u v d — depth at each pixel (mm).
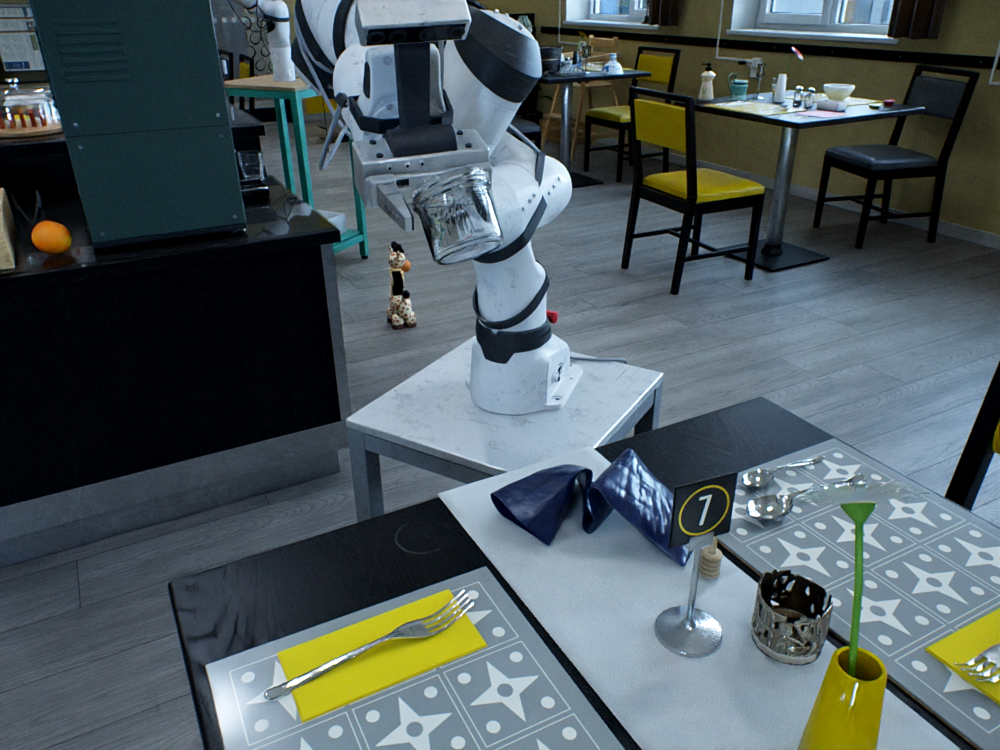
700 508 644
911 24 4167
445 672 666
